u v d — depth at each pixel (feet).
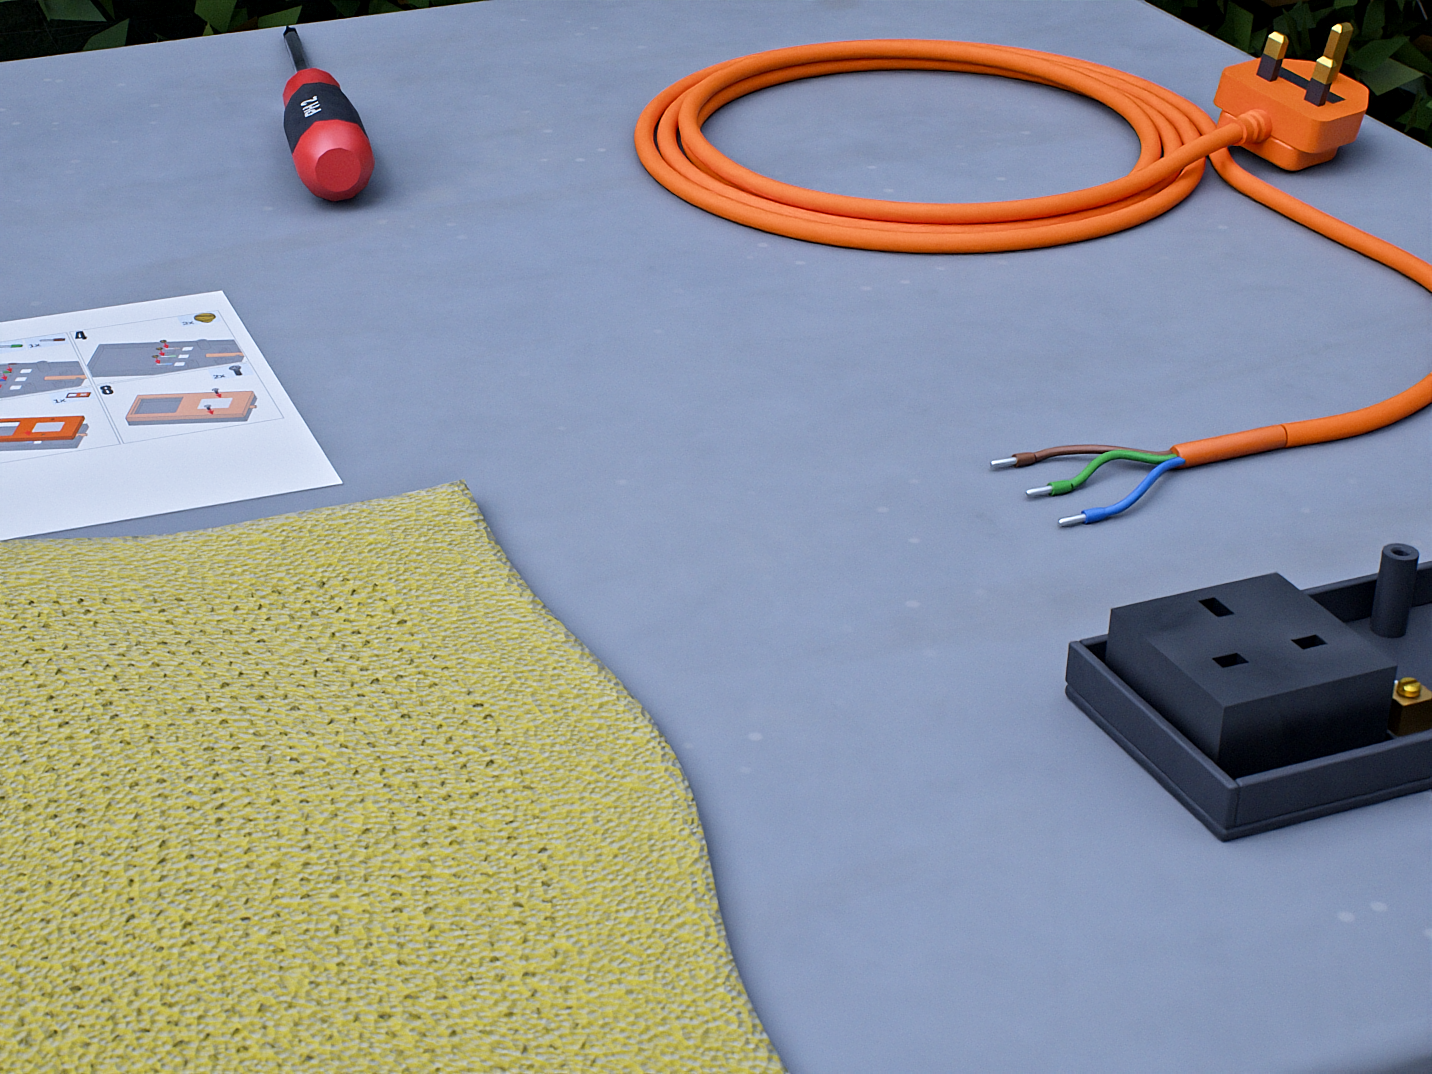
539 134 3.396
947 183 3.238
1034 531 2.471
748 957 1.919
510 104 3.495
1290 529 2.471
